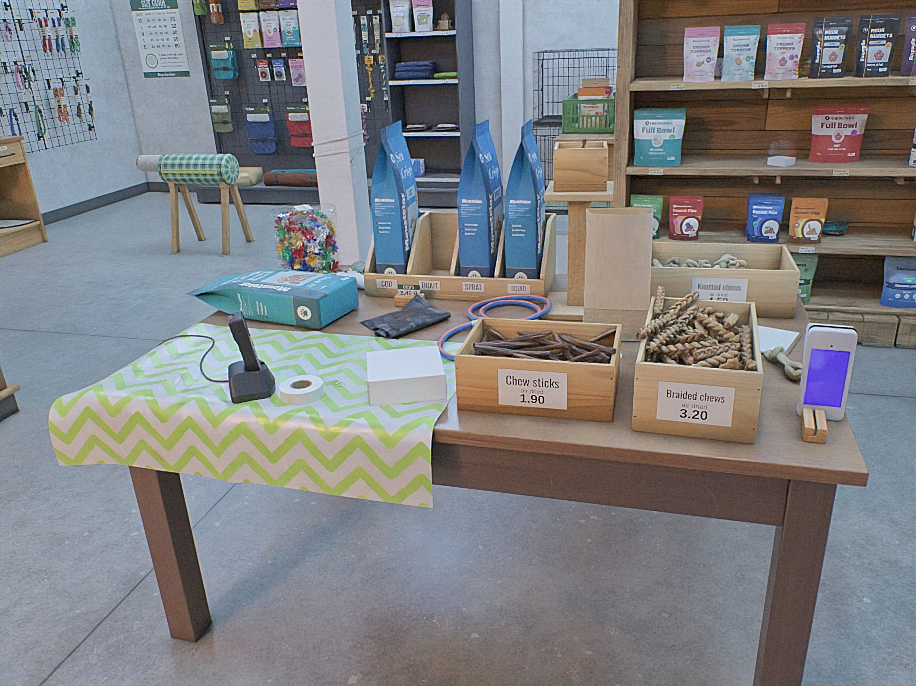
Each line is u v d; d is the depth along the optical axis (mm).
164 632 1939
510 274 2031
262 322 1974
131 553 2244
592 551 2163
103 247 5622
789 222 3697
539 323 1582
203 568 2167
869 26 3019
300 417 1481
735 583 2017
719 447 1308
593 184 1777
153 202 7109
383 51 6430
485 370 1429
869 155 3450
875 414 2823
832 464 1244
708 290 1862
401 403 1511
